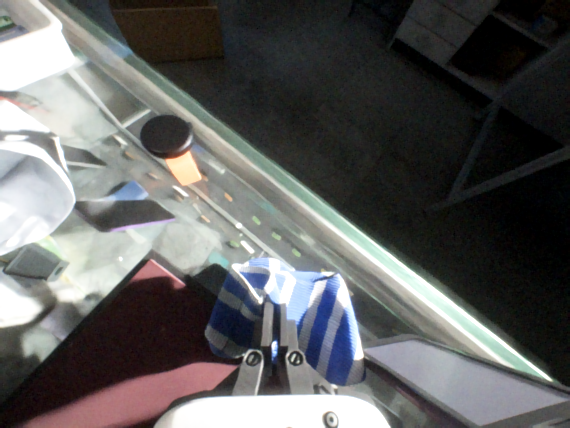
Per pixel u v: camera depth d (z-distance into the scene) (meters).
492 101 1.759
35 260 0.175
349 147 1.480
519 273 1.349
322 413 0.087
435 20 1.589
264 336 0.134
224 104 1.444
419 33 1.697
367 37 1.926
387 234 1.303
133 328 0.175
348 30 1.919
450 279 1.263
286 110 1.507
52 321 0.297
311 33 1.828
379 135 1.559
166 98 0.273
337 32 1.886
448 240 1.351
